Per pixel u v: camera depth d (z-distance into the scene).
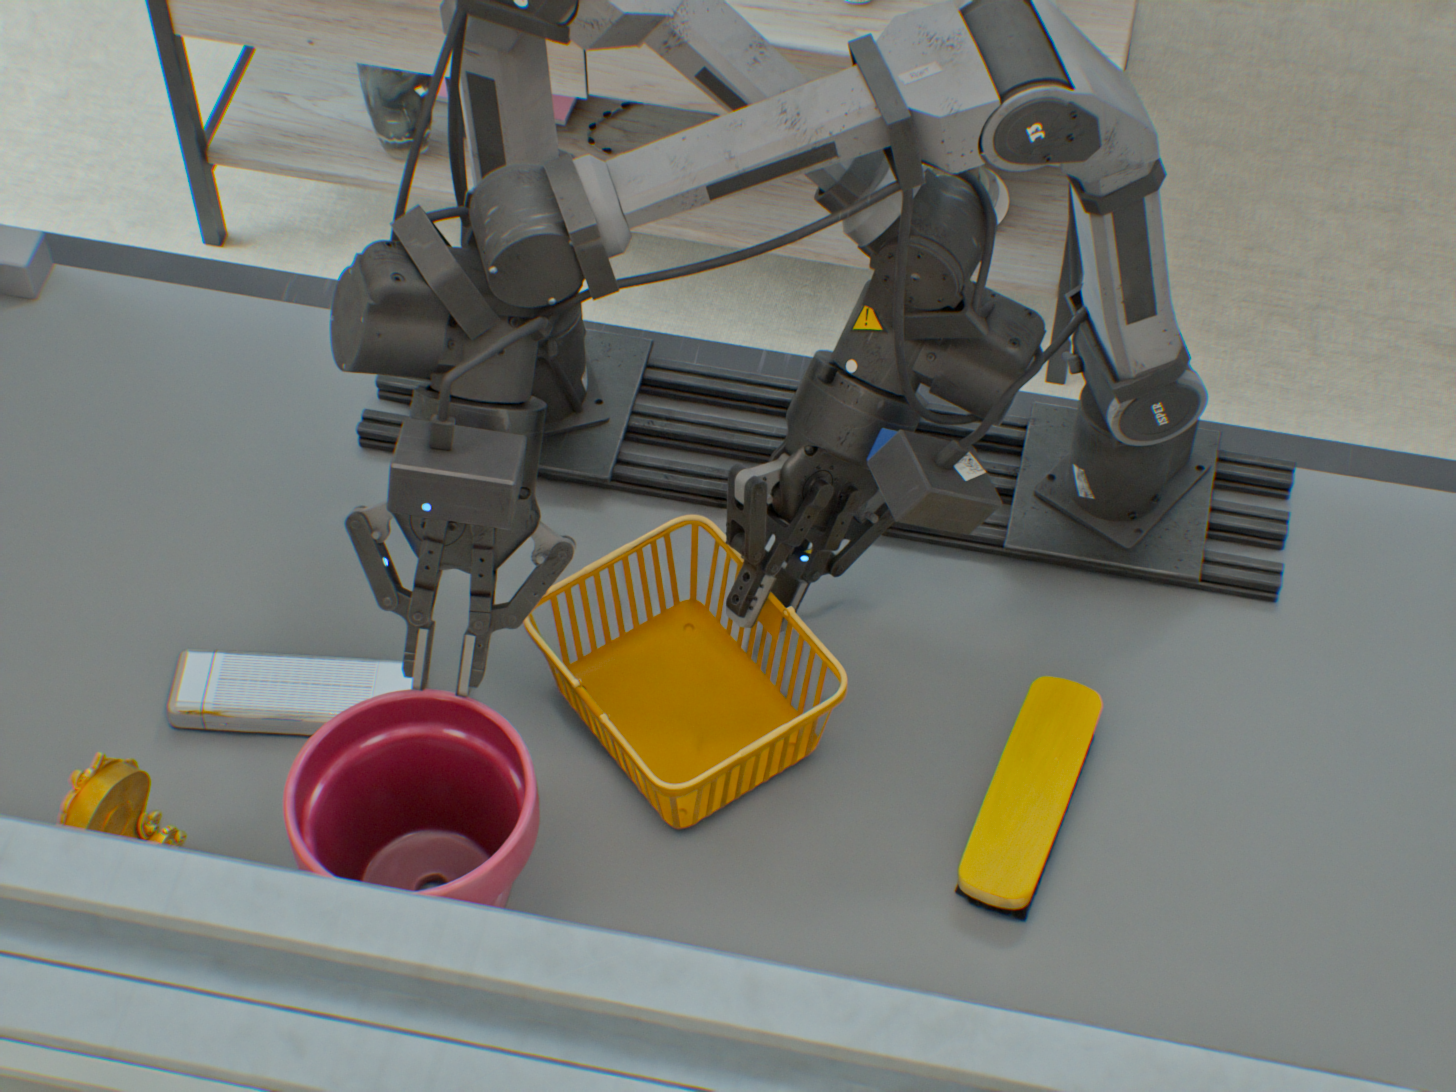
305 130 2.900
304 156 2.876
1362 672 1.683
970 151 1.393
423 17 2.638
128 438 1.801
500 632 1.702
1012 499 1.759
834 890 1.586
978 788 1.630
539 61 1.554
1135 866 1.596
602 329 1.866
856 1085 0.430
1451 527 1.754
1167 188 3.042
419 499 1.381
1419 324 2.913
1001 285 2.772
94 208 3.023
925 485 1.502
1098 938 1.566
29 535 1.750
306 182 3.049
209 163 2.900
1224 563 1.713
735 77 1.454
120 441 1.799
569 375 1.744
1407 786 1.631
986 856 1.565
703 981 0.432
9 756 1.645
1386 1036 1.528
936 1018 0.427
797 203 2.833
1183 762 1.641
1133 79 3.153
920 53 1.394
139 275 1.897
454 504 1.381
